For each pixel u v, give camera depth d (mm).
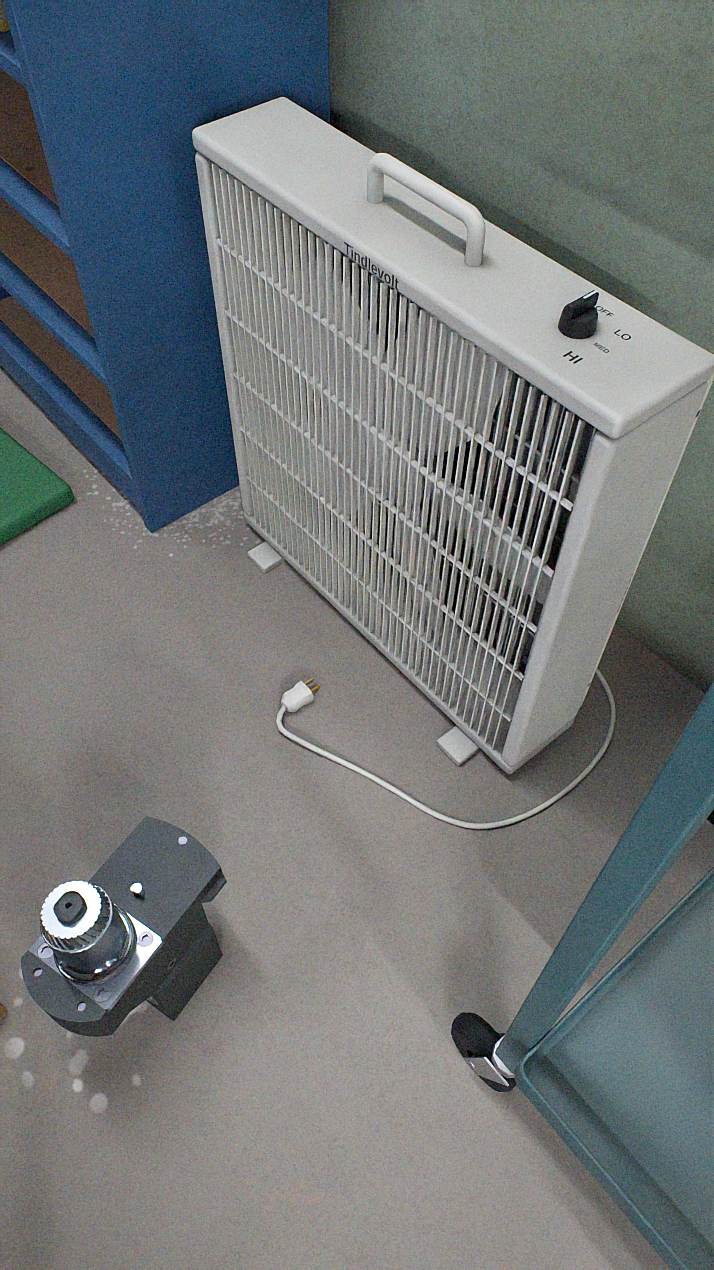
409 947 928
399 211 763
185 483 1239
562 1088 699
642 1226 633
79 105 835
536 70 846
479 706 1062
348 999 898
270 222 822
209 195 879
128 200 924
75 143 854
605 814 1018
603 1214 797
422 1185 807
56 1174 810
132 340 1033
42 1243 781
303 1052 869
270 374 979
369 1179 810
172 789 1029
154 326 1041
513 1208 799
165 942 768
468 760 1056
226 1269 771
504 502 945
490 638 899
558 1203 801
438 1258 777
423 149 1007
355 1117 837
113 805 1017
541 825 1009
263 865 977
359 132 1074
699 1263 638
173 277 1016
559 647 841
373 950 926
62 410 1281
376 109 1033
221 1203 798
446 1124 835
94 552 1238
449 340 779
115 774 1040
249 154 815
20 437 1371
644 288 875
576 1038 720
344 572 1088
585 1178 813
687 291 840
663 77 757
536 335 666
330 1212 795
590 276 918
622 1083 702
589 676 976
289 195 777
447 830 1004
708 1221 652
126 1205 797
